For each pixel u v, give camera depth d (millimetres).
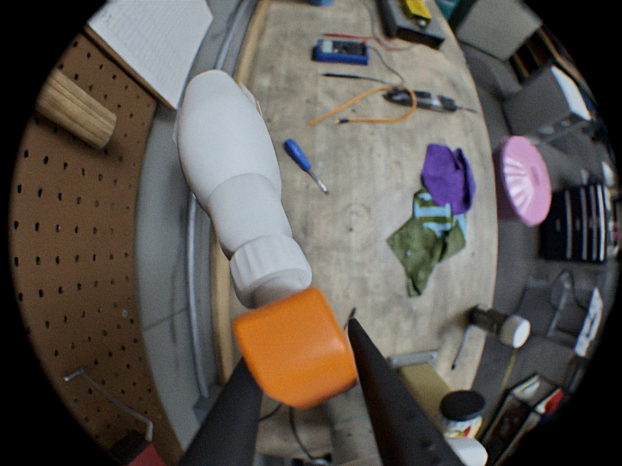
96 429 71
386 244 552
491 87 1521
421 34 583
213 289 479
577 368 1121
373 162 561
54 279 91
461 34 1397
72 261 117
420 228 537
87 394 87
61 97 57
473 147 564
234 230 96
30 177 60
